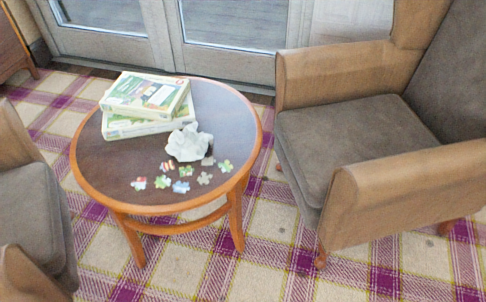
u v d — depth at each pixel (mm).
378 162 920
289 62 1260
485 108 1090
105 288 1324
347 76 1334
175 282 1340
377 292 1307
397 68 1367
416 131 1263
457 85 1164
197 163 1059
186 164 1056
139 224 1110
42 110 2035
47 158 1778
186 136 1088
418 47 1335
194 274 1361
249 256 1411
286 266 1381
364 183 878
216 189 992
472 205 1215
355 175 889
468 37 1114
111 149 1101
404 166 907
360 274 1355
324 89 1354
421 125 1297
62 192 1287
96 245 1447
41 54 2325
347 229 1076
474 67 1100
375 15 1526
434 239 1453
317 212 1161
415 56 1356
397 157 933
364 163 924
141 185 1001
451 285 1321
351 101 1391
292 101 1359
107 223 1518
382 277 1346
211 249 1433
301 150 1209
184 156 1045
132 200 969
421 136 1244
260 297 1299
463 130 1175
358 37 1620
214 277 1352
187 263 1392
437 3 1202
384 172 895
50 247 974
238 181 1019
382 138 1219
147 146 1108
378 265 1379
